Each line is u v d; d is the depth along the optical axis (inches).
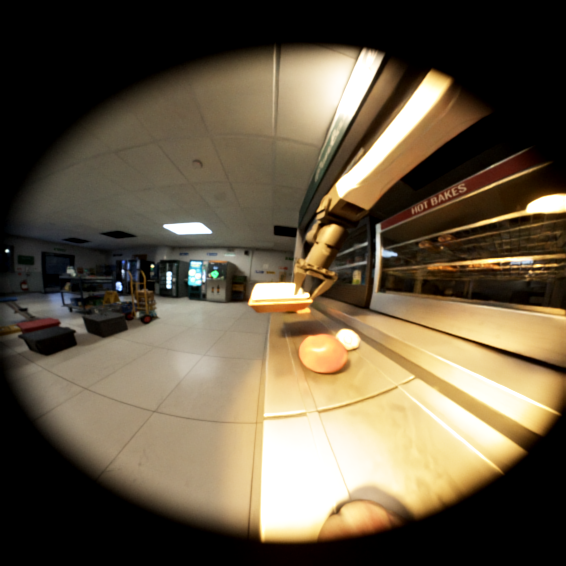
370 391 4.01
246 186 41.46
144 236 84.56
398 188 30.39
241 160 25.64
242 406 18.32
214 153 20.68
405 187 28.51
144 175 20.89
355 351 8.24
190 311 86.11
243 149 20.85
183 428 9.56
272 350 8.20
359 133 7.98
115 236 67.01
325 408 3.31
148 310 51.49
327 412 3.08
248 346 48.61
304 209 41.87
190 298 130.23
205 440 8.67
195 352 36.24
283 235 109.66
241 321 80.99
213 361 33.66
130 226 58.09
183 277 136.91
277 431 2.24
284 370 5.96
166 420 9.80
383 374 5.10
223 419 13.93
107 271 107.61
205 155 20.73
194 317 74.09
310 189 32.80
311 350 5.60
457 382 2.52
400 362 6.40
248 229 97.10
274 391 4.25
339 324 16.68
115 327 29.42
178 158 18.98
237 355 40.30
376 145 2.12
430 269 10.80
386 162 2.31
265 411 3.07
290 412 3.11
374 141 7.36
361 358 7.19
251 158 25.15
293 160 26.52
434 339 6.10
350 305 22.98
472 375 2.10
